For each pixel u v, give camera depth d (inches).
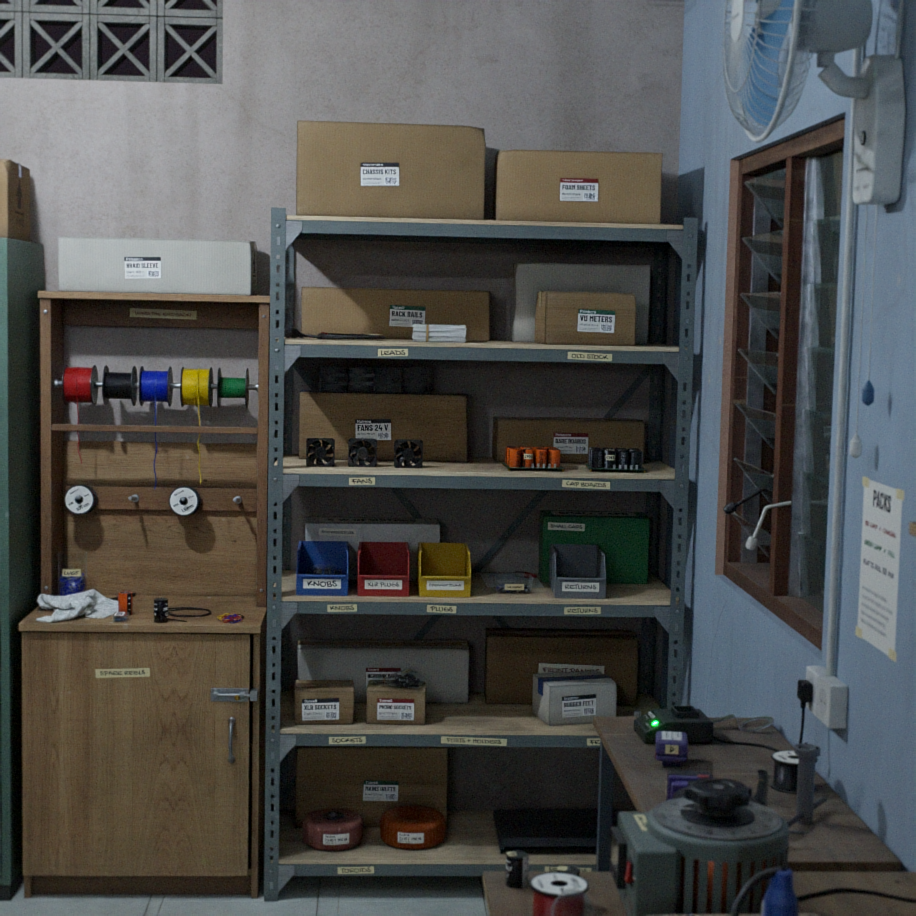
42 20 191.08
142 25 193.05
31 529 187.47
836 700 122.36
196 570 195.65
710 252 175.83
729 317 168.27
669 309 196.87
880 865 108.02
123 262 184.91
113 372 187.91
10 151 190.70
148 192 192.05
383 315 189.27
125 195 191.94
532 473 178.93
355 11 191.32
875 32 118.34
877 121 110.86
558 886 93.14
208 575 195.79
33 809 179.35
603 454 184.37
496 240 194.21
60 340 190.70
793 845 110.88
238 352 194.50
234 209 192.80
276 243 174.72
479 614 180.16
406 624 198.90
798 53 111.71
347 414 188.84
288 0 190.76
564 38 192.98
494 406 196.85
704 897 91.47
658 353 178.39
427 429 189.33
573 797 202.24
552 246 195.33
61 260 184.76
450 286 195.12
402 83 192.44
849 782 121.69
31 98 190.24
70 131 190.86
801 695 126.91
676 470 179.61
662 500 199.15
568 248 195.46
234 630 178.13
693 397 183.91
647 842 93.02
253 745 180.85
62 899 181.07
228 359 194.51
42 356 185.11
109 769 179.38
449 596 180.74
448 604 179.86
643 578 192.22
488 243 194.19
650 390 197.22
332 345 176.32
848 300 122.60
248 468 194.78
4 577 176.23
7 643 176.96
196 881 183.29
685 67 192.05
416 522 192.21
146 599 192.52
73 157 191.17
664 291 196.12
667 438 198.42
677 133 194.83
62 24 193.57
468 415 196.78
